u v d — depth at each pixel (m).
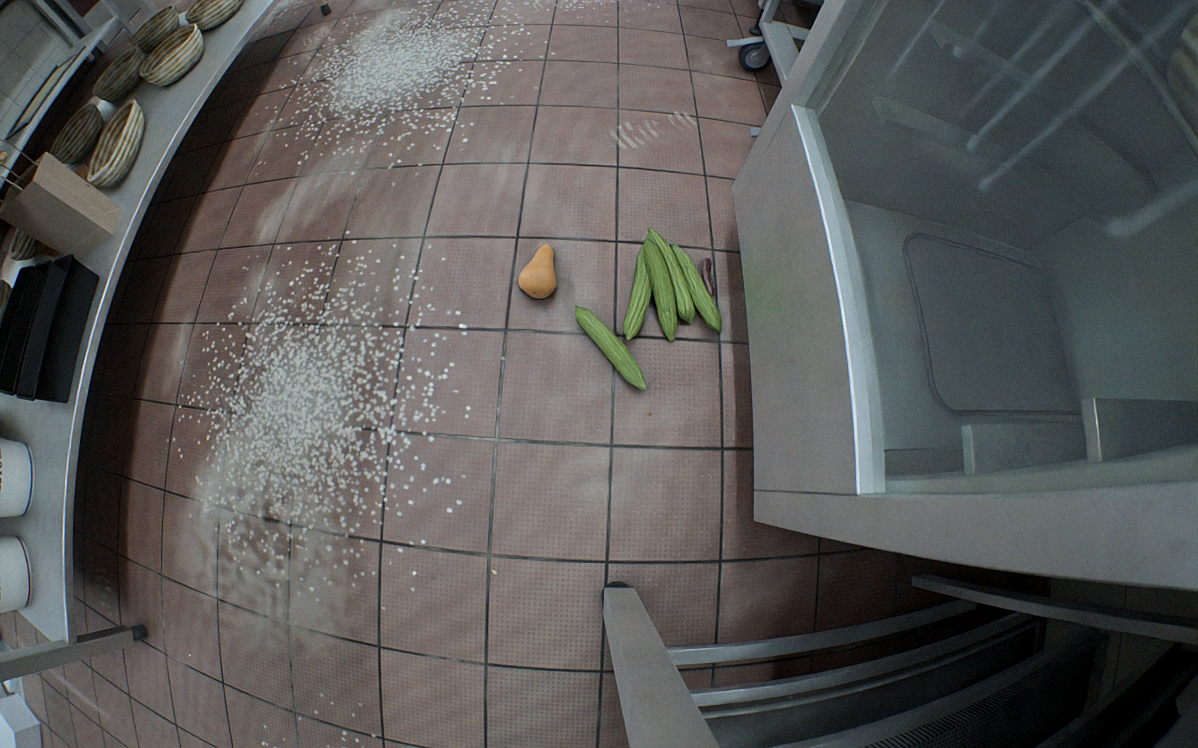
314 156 0.849
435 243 0.786
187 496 0.633
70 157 0.574
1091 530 0.111
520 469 0.681
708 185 0.841
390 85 0.913
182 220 0.804
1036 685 0.209
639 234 0.801
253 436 0.674
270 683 0.548
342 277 0.763
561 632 0.613
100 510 0.598
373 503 0.656
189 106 0.644
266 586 0.602
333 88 0.919
